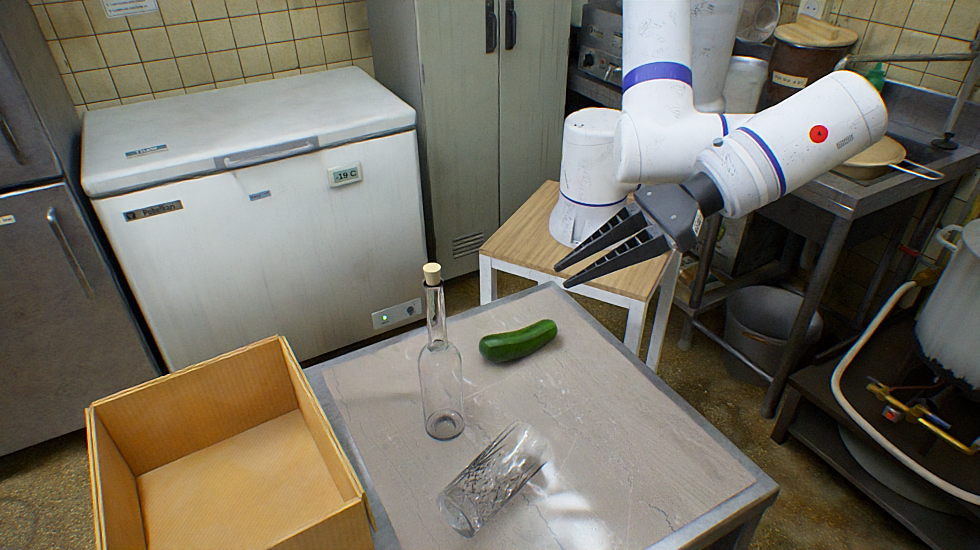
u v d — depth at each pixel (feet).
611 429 2.839
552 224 4.665
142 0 6.015
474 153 6.999
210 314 5.863
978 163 5.188
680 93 2.672
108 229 5.007
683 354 6.877
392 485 2.617
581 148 4.147
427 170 6.876
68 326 5.155
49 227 4.686
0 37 4.088
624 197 4.428
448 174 6.974
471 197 7.313
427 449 2.770
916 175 4.761
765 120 2.271
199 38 6.437
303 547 1.962
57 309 5.037
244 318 6.071
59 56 5.932
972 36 5.019
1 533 5.246
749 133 2.266
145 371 5.731
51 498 5.523
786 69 5.696
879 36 5.656
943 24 5.178
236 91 6.360
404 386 3.100
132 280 5.325
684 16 2.764
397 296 6.903
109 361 5.501
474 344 3.350
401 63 6.568
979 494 4.391
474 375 3.152
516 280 8.132
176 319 5.715
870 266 6.411
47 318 5.035
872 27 5.687
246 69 6.821
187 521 2.483
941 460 4.638
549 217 4.946
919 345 4.901
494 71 6.566
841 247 4.877
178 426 2.653
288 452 2.757
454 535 2.419
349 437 2.844
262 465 2.702
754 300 6.715
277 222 5.704
